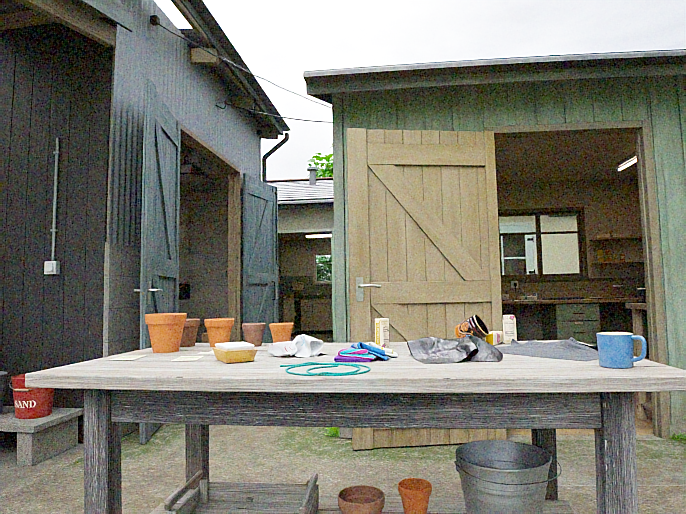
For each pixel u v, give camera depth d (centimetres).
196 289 675.9
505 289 629.0
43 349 326.1
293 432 342.7
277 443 317.3
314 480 157.2
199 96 483.1
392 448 302.9
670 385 101.8
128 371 123.6
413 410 116.0
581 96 327.2
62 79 340.7
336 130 343.8
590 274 617.6
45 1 267.6
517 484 126.5
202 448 182.1
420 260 314.1
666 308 308.6
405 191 315.1
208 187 685.5
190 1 387.4
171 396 123.4
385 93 343.7
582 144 472.9
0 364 329.3
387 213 314.7
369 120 343.7
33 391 288.0
